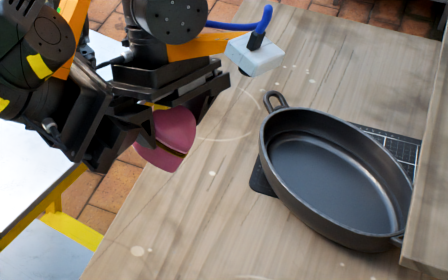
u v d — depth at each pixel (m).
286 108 1.243
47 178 1.232
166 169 0.778
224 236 1.106
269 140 1.239
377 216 1.138
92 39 1.538
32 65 0.596
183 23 0.662
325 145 1.249
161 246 1.087
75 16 0.643
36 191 1.209
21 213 1.174
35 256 1.725
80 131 0.672
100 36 1.547
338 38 1.507
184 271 1.055
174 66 0.725
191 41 0.690
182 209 1.143
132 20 0.722
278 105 1.341
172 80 0.726
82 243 1.885
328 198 1.161
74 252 1.737
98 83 0.678
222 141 1.263
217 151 1.244
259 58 0.633
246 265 1.068
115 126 0.676
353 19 3.108
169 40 0.664
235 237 1.105
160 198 1.159
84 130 0.667
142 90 0.714
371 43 1.498
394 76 1.418
